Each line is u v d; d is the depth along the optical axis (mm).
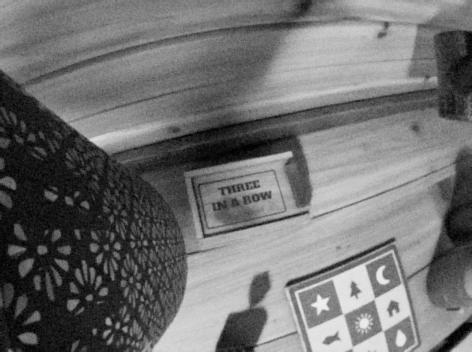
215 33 263
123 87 288
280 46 299
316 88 399
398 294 381
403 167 474
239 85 347
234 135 418
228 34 266
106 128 343
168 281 69
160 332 65
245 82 344
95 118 318
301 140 479
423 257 414
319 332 360
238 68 317
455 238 413
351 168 466
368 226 431
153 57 264
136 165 410
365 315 369
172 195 432
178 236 95
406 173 470
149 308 51
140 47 251
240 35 270
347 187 453
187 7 221
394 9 269
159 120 372
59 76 241
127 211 52
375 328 361
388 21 294
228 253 406
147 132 380
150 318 51
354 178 460
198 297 381
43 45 200
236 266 400
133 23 219
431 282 380
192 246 407
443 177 473
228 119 412
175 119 376
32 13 167
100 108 305
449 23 302
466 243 399
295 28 278
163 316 65
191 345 354
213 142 417
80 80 256
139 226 55
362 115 474
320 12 261
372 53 346
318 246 416
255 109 407
